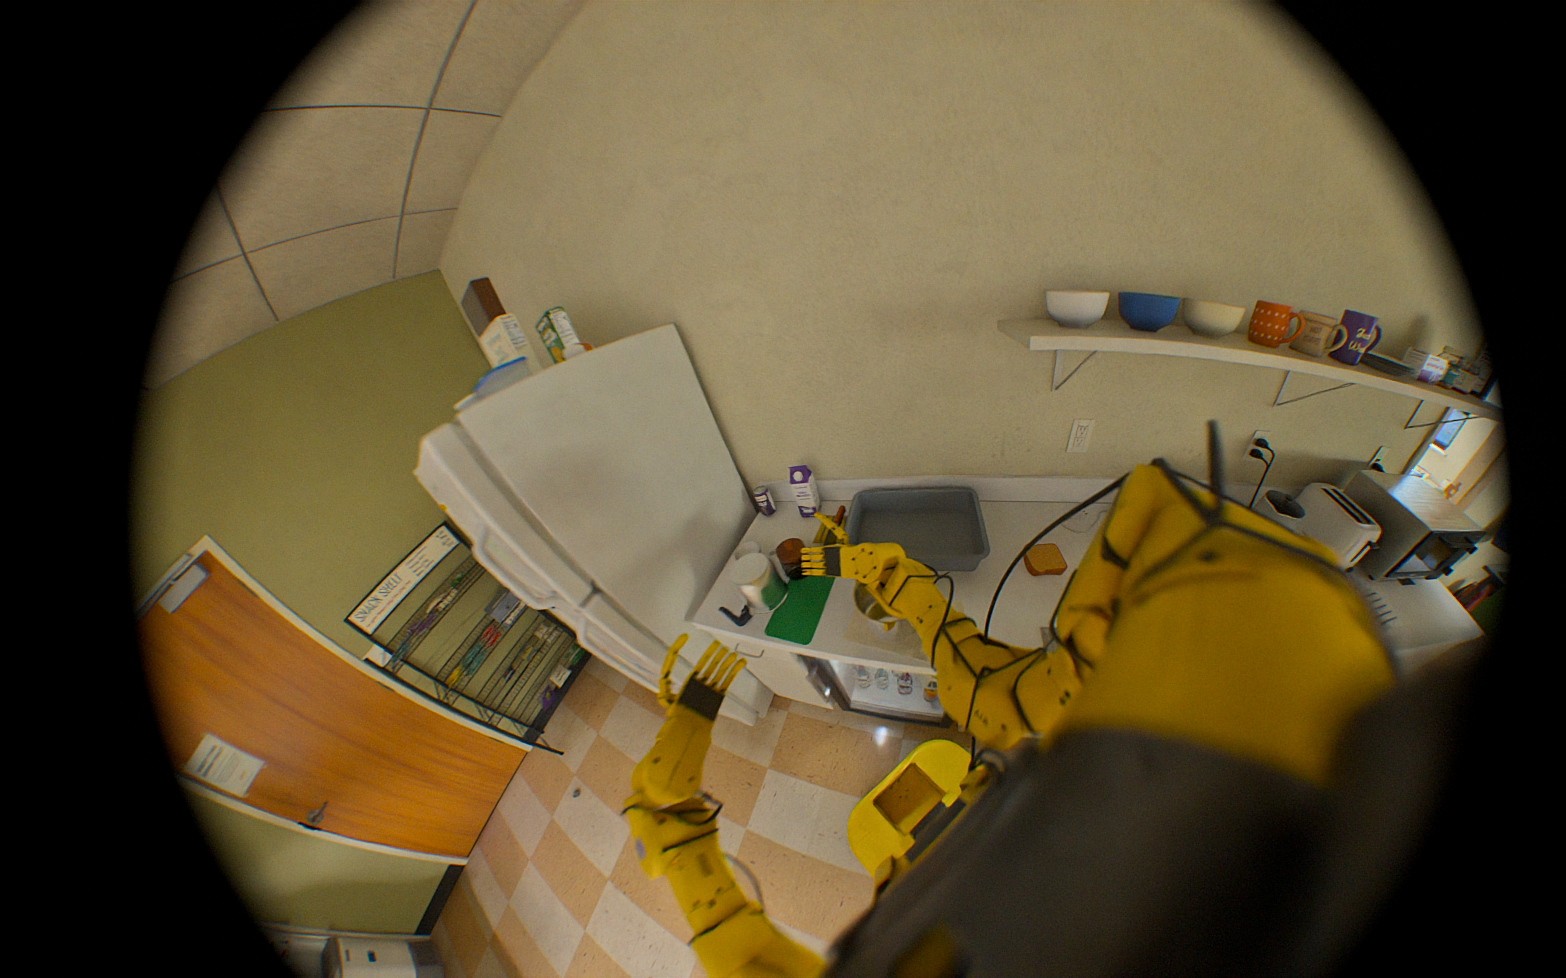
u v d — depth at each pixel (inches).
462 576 42.62
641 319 33.71
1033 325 19.55
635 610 28.66
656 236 25.43
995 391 28.66
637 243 26.24
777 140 16.98
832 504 45.60
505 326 23.37
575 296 32.60
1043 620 23.54
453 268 30.33
